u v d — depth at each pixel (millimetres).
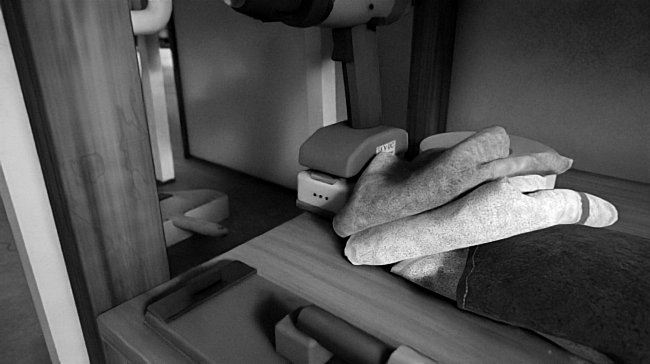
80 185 296
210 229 734
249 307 315
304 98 909
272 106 976
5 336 584
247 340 284
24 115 380
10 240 820
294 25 375
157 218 347
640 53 539
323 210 467
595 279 269
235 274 346
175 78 1161
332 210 459
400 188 362
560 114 614
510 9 617
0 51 359
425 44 626
